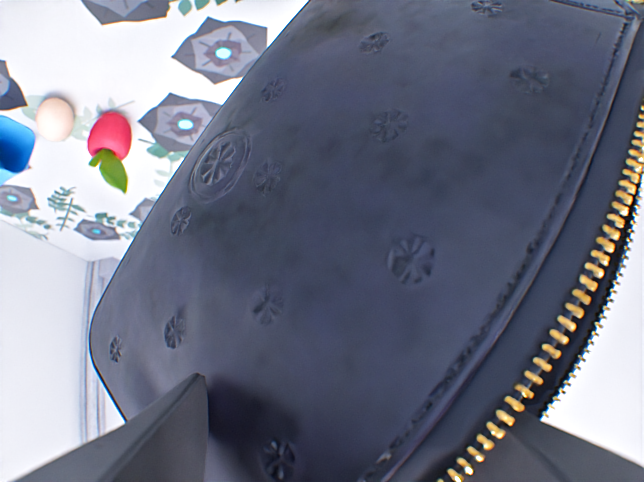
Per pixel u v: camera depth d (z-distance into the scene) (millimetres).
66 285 708
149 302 109
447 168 75
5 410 504
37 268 637
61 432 601
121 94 366
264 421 77
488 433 56
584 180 63
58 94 343
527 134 70
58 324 666
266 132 105
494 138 72
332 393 71
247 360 83
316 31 117
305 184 91
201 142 123
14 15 252
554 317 58
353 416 68
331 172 88
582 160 62
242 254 93
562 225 63
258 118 111
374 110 90
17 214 557
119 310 117
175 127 430
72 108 368
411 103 86
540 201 64
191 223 108
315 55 111
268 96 113
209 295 95
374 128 87
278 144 100
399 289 71
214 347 89
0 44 273
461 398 61
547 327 58
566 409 490
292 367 77
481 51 82
